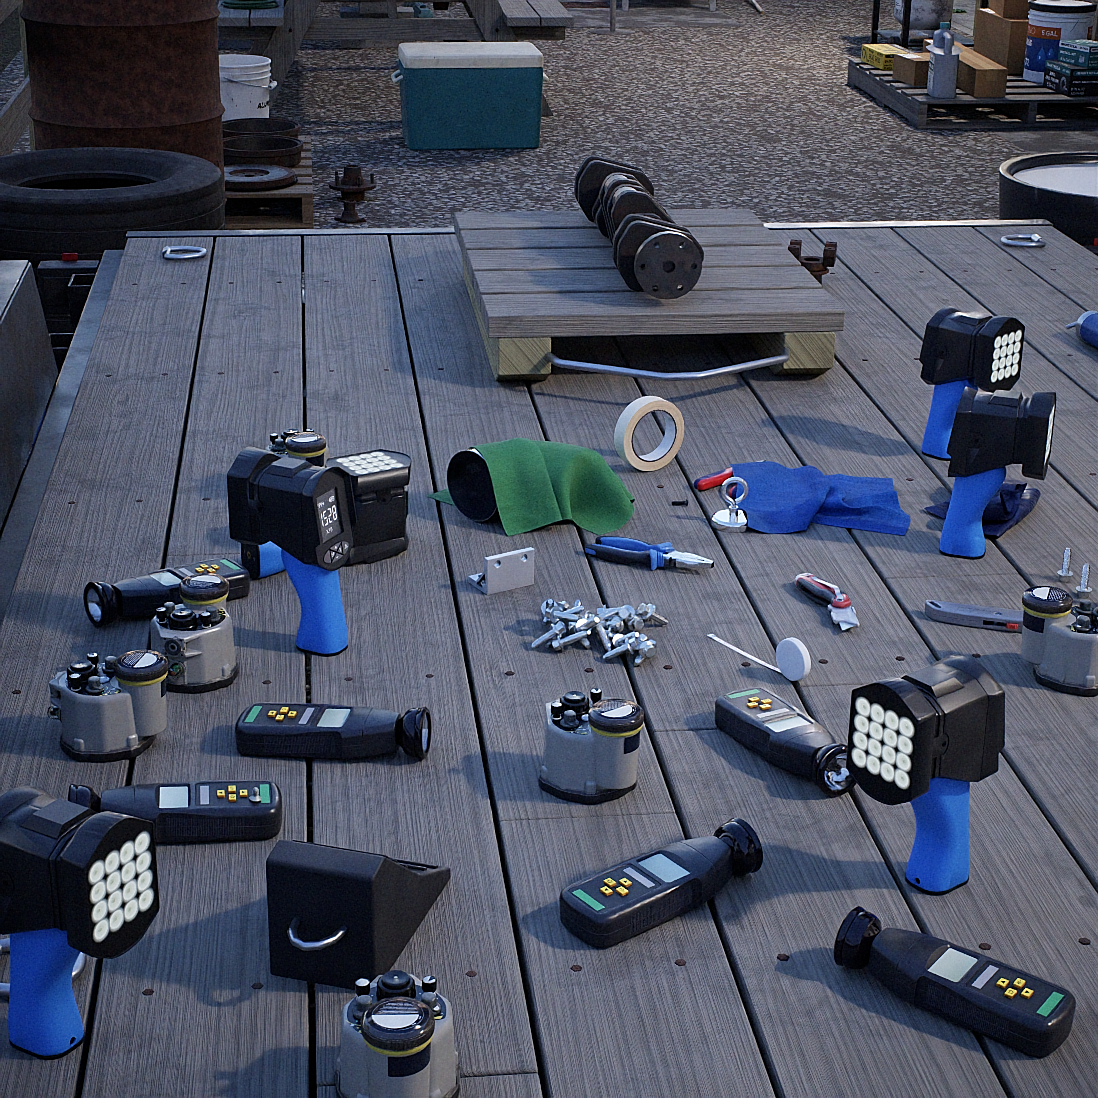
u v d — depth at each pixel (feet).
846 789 6.870
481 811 6.736
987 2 33.894
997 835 6.646
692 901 6.160
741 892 6.295
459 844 6.535
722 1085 5.392
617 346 12.011
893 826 6.690
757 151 27.133
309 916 5.723
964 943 6.048
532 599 8.399
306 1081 5.385
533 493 9.068
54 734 7.214
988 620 8.160
